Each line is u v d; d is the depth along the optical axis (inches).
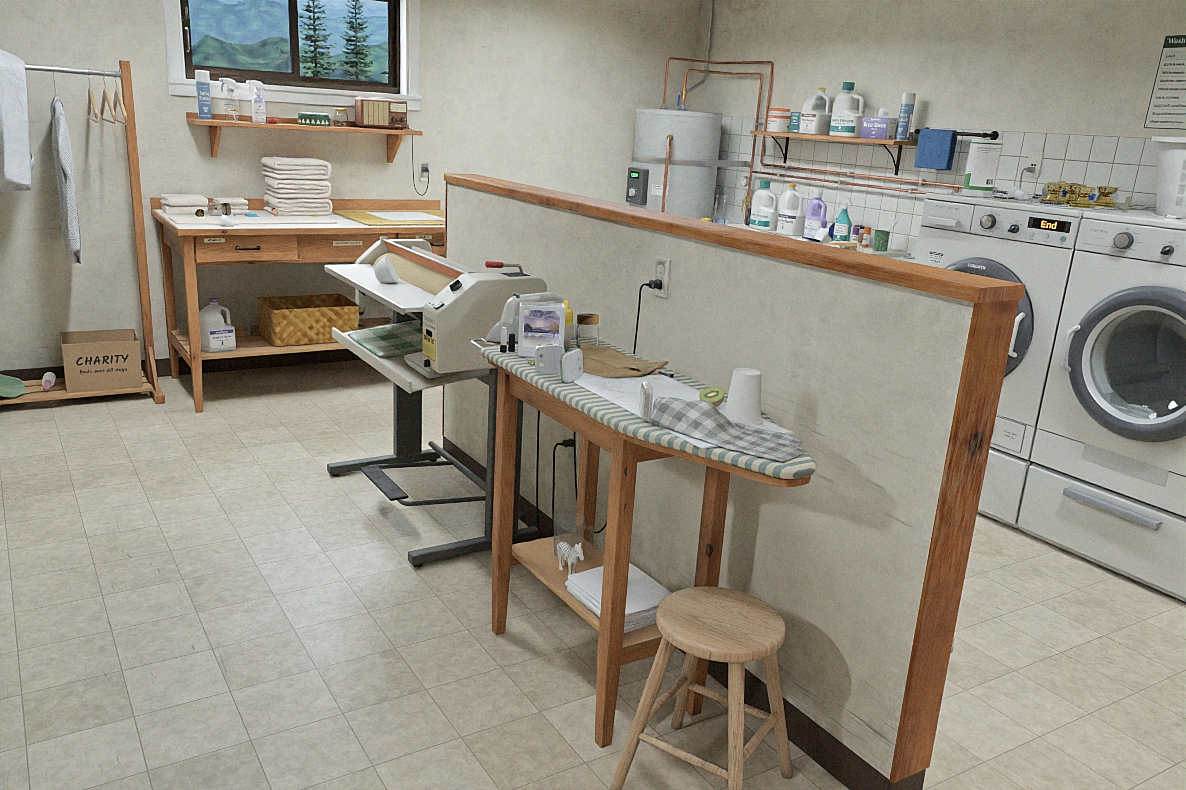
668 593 98.89
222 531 135.34
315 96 204.82
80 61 181.57
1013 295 75.28
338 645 109.14
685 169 231.80
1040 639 120.20
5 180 168.97
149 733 92.94
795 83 223.54
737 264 96.63
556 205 125.04
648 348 111.47
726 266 98.10
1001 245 148.01
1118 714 105.87
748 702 102.40
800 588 93.81
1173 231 126.84
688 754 84.22
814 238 207.77
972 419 77.16
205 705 97.46
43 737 91.74
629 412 85.62
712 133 232.48
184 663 104.25
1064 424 142.41
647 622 96.08
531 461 139.85
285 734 93.75
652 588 99.70
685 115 227.91
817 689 93.33
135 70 186.58
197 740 92.28
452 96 221.22
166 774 87.64
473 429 156.25
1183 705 108.48
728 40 241.51
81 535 131.89
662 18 244.89
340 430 178.54
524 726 96.92
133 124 179.15
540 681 104.58
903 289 79.41
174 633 109.78
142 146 190.75
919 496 80.28
